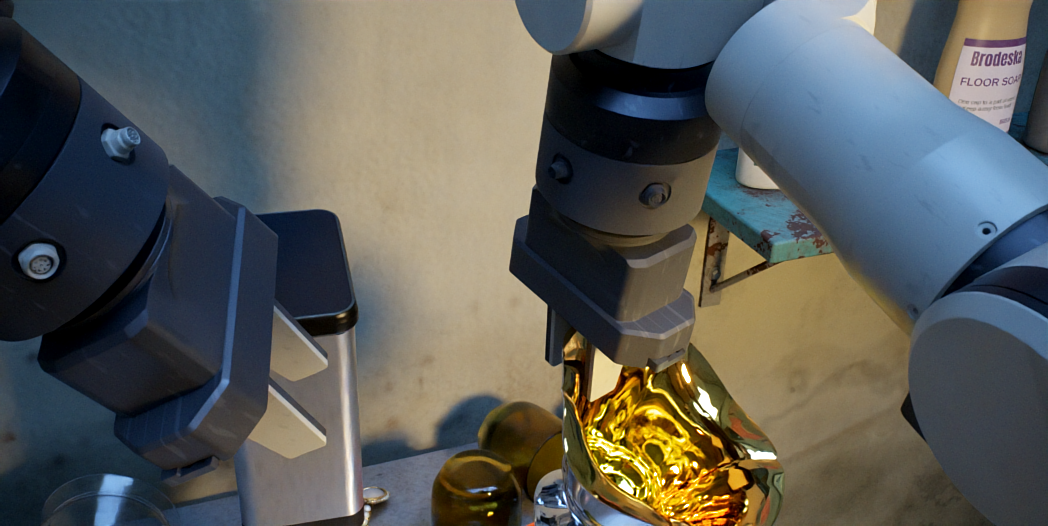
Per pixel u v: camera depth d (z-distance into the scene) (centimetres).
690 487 61.8
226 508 94.4
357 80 85.4
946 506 145.3
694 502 61.3
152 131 80.9
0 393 85.4
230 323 39.2
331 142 86.9
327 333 59.7
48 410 87.7
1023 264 27.7
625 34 43.4
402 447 103.9
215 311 38.8
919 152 33.8
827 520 136.1
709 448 61.8
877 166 34.4
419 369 100.5
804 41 37.6
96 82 77.7
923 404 29.9
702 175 49.7
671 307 54.6
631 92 46.2
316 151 86.8
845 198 35.3
